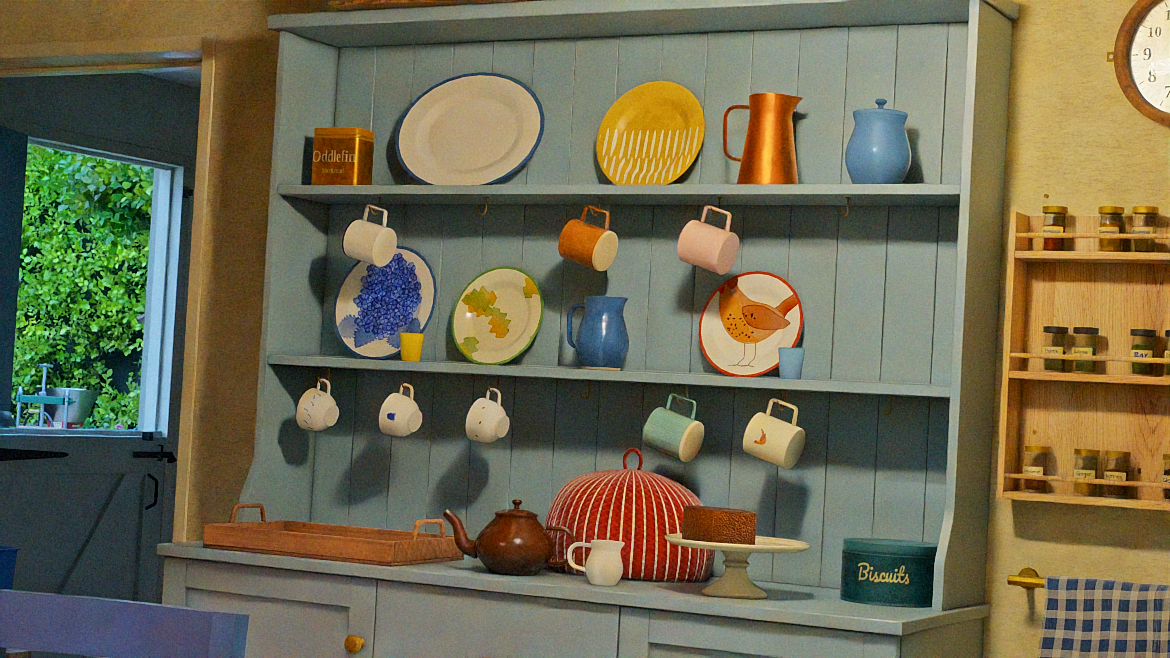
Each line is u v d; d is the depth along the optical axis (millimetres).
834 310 3744
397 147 4163
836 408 3727
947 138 3656
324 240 4285
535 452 4022
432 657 3591
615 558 3512
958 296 3439
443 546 3822
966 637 3501
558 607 3477
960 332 3434
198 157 4486
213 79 4482
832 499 3721
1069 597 3439
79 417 15622
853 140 3587
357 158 4110
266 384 4124
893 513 3664
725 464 3826
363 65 4272
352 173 4108
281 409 4172
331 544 3714
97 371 20138
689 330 3878
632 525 3652
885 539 3580
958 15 3604
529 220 4059
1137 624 3376
